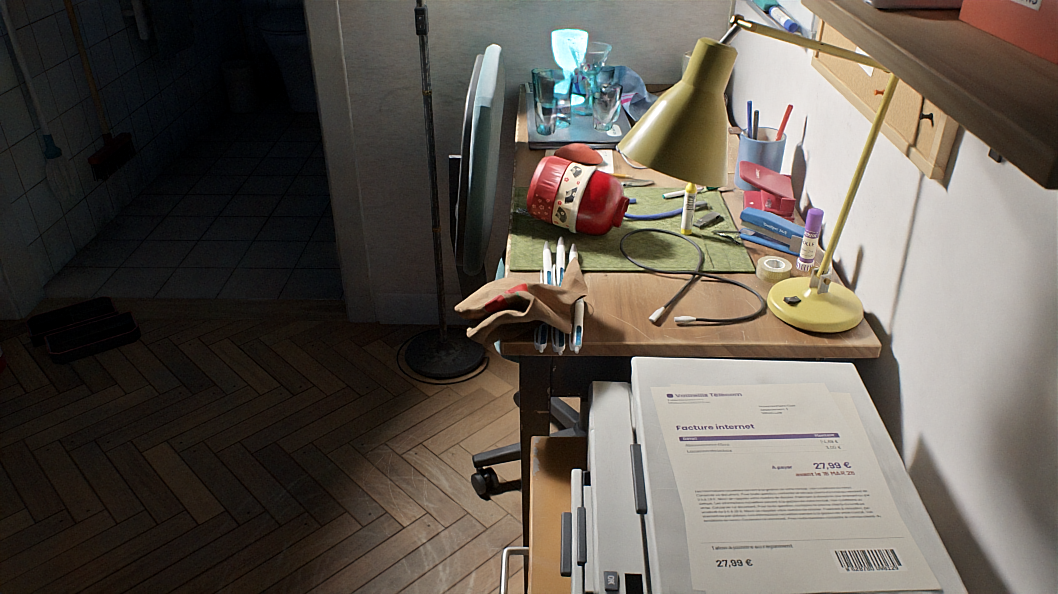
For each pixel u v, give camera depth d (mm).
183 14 3396
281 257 2779
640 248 1258
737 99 1890
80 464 1912
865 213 1145
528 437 1174
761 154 1404
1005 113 452
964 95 486
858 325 1079
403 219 2255
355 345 2330
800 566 728
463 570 1643
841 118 1238
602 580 766
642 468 842
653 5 1938
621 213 1244
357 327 2411
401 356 2283
